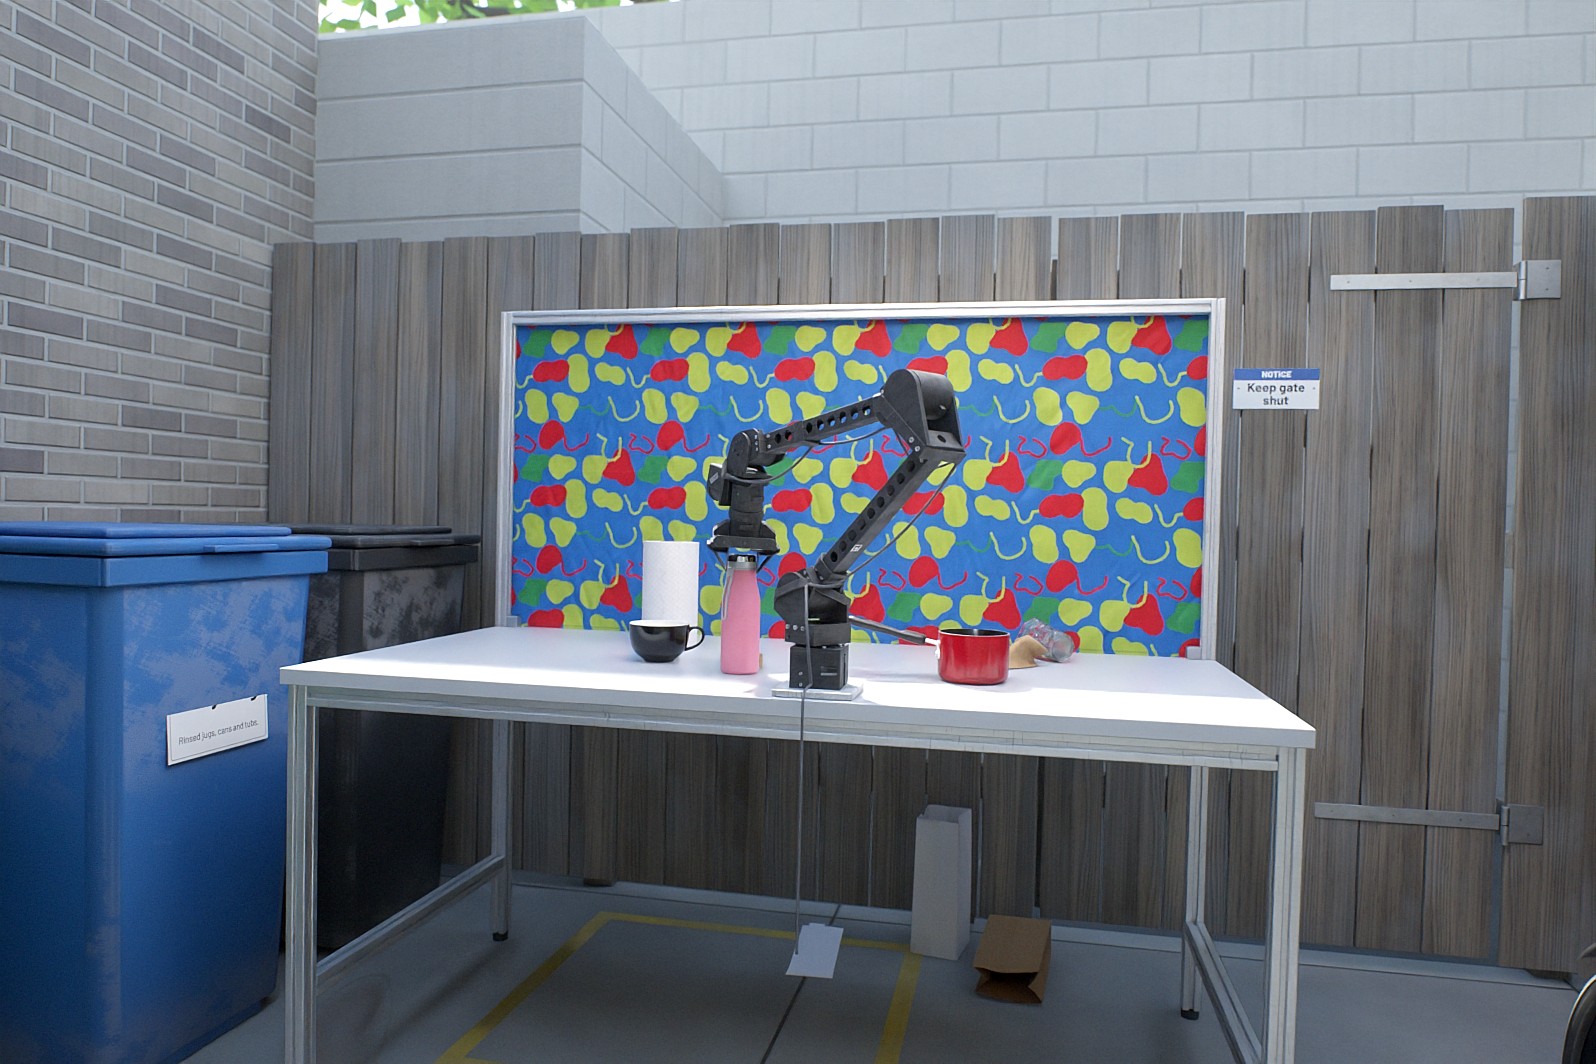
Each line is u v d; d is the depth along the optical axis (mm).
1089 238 2677
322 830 2461
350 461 3135
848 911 2883
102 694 1780
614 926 2737
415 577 2661
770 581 2514
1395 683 2535
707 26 4651
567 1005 2285
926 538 2437
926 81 4449
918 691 1773
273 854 2208
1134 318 2336
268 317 3191
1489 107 3992
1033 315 2371
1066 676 1990
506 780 2612
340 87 3358
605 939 2650
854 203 4519
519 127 3226
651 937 2671
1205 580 2283
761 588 2519
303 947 1867
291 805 1868
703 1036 2163
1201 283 2621
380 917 2610
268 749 2171
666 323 2562
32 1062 1848
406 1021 2191
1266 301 2589
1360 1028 2250
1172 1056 2119
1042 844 2716
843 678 1736
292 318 3173
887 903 2803
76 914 1806
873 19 4494
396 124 3316
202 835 2006
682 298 2909
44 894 1819
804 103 4561
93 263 2578
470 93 3260
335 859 2461
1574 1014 1442
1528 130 3964
